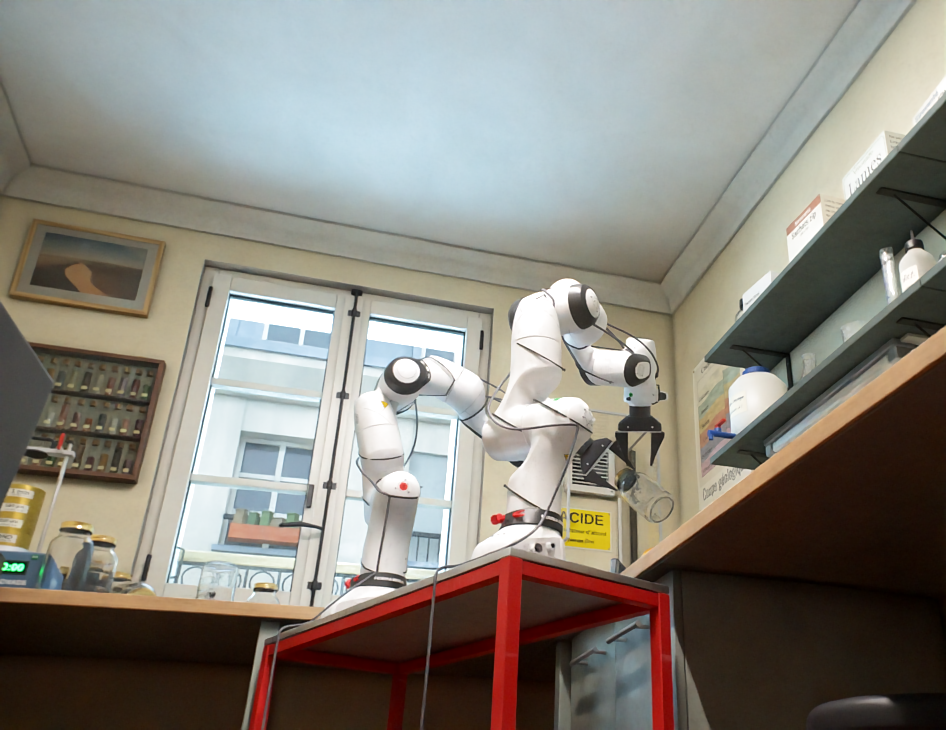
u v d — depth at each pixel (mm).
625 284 3800
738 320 2691
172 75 2869
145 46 2773
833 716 1320
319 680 2891
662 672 1704
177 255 3355
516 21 2653
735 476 3066
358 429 2411
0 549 2364
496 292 3675
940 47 2333
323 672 2904
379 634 2132
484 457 3371
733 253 3358
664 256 3656
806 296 2546
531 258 3682
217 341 3285
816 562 1814
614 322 3777
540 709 3043
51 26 2725
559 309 2091
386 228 3526
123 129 3086
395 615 1847
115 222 3342
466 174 3238
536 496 1840
